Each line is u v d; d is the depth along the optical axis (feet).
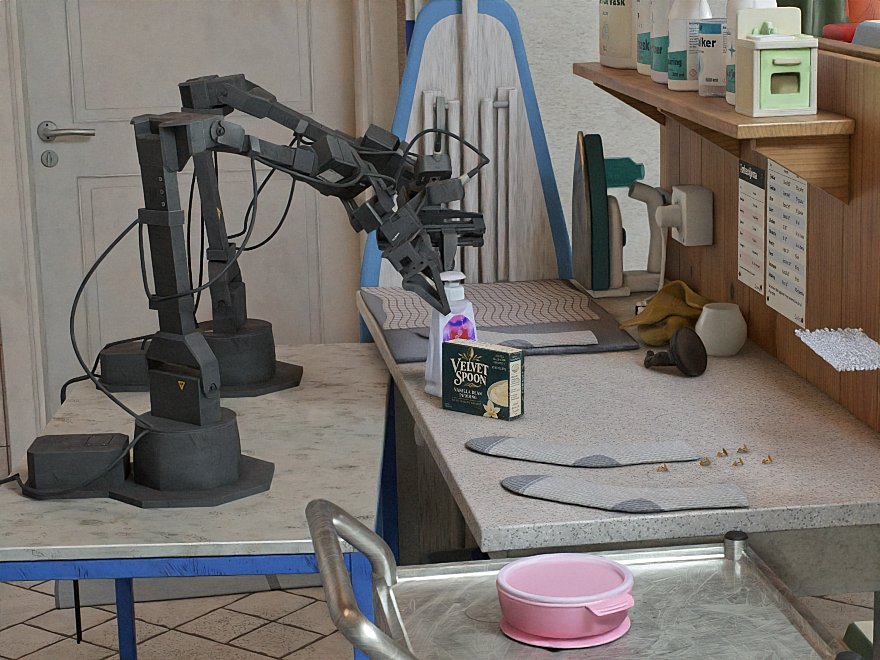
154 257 7.603
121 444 7.748
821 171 7.860
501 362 7.999
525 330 9.569
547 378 8.728
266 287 16.526
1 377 15.755
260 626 13.968
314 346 10.155
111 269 16.306
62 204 16.146
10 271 15.544
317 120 16.301
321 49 16.183
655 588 6.436
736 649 5.903
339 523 6.448
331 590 5.558
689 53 8.956
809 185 8.385
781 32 8.047
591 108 14.159
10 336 15.652
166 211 7.485
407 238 8.352
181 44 16.002
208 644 13.641
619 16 10.160
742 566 6.618
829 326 8.223
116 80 15.988
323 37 16.165
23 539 7.175
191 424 7.666
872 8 15.830
